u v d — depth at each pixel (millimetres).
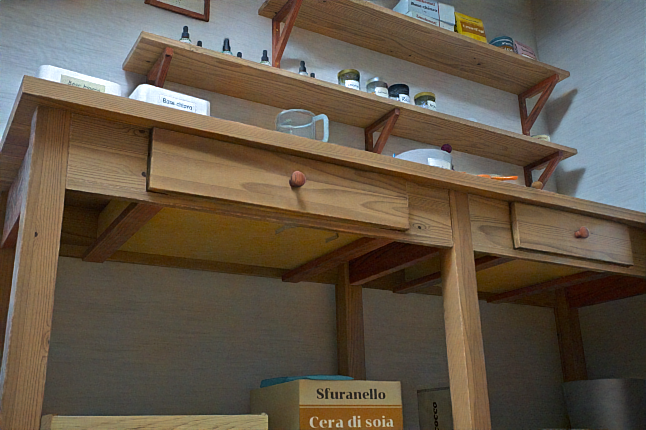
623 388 2029
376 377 2087
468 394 1526
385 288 2151
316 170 1471
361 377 1966
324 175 1478
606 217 1931
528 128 2757
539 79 2710
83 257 1689
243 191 1364
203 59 1905
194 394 1788
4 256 1576
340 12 2254
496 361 2352
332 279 2060
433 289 2249
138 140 1303
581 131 2721
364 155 1526
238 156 1382
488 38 2839
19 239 1165
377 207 1528
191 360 1809
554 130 2842
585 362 2458
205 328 1854
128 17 2009
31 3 1870
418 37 2405
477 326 1597
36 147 1197
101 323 1720
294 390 1510
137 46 1837
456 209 1672
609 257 1895
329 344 2036
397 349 2156
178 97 1360
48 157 1202
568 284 2102
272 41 2248
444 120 2305
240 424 1375
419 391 1842
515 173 2683
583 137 2709
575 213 1889
